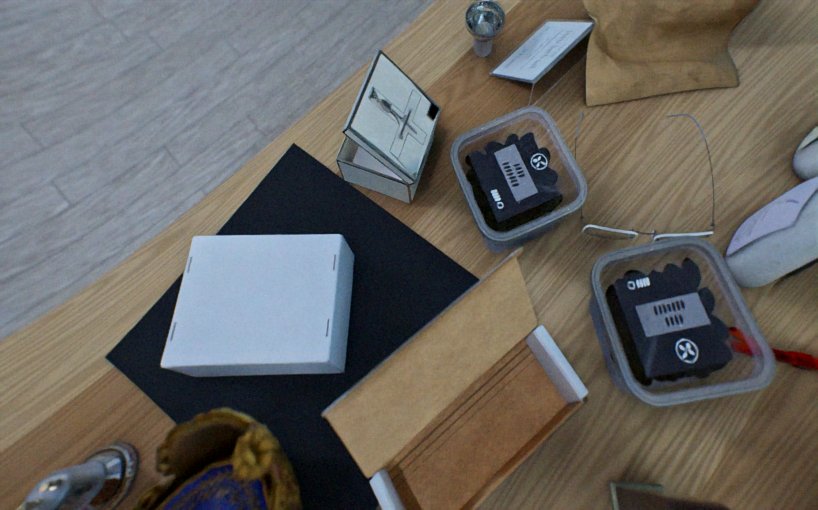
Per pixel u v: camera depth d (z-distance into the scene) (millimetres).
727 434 416
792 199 408
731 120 533
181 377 453
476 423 420
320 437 425
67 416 451
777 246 394
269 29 1703
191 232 515
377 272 483
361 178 504
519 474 409
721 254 475
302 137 556
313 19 1713
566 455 413
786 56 559
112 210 1447
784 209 406
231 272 430
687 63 547
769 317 451
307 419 432
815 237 363
